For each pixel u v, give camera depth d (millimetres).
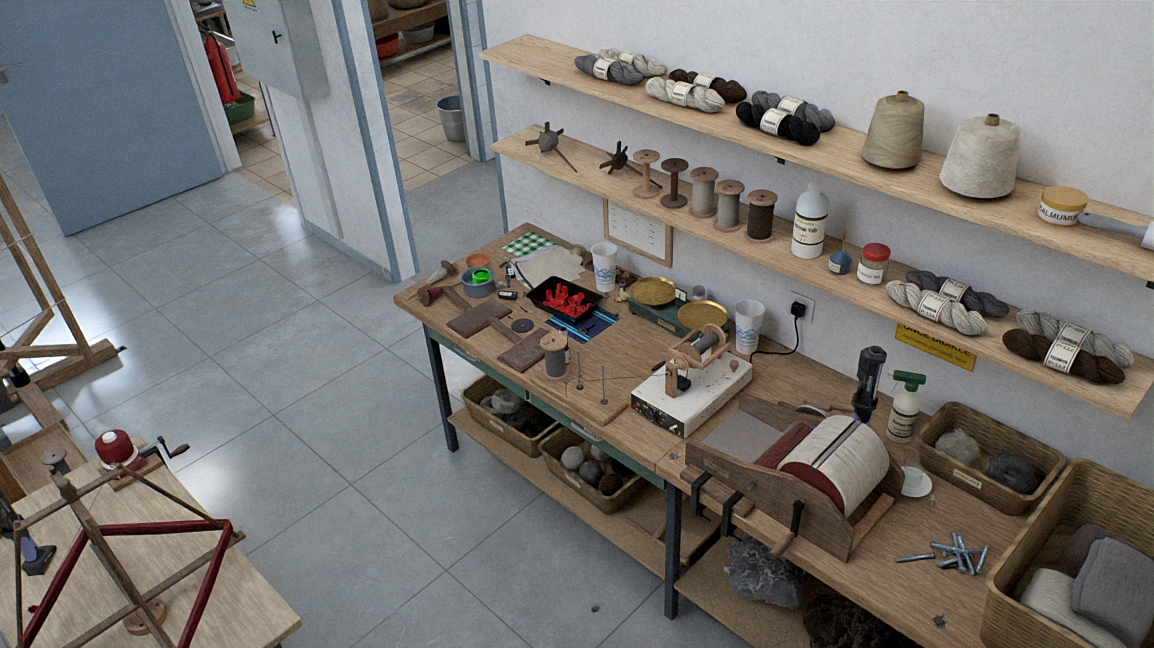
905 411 2228
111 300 4485
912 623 1876
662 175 2655
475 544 3099
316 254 4737
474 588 2950
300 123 4372
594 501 2918
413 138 5865
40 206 5368
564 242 3199
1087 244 1668
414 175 5427
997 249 2008
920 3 1865
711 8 2258
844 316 2432
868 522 2070
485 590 2941
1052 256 1923
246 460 3499
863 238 2261
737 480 2153
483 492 3293
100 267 4752
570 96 2815
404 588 2965
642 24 2451
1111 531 1977
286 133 4553
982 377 2203
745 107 2143
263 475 3428
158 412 3763
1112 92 1682
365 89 3852
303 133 4403
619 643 2754
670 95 2270
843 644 2363
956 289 2018
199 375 3952
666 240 2789
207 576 2126
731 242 2330
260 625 2168
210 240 4921
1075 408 2059
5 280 4698
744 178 2453
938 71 1908
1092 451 2081
